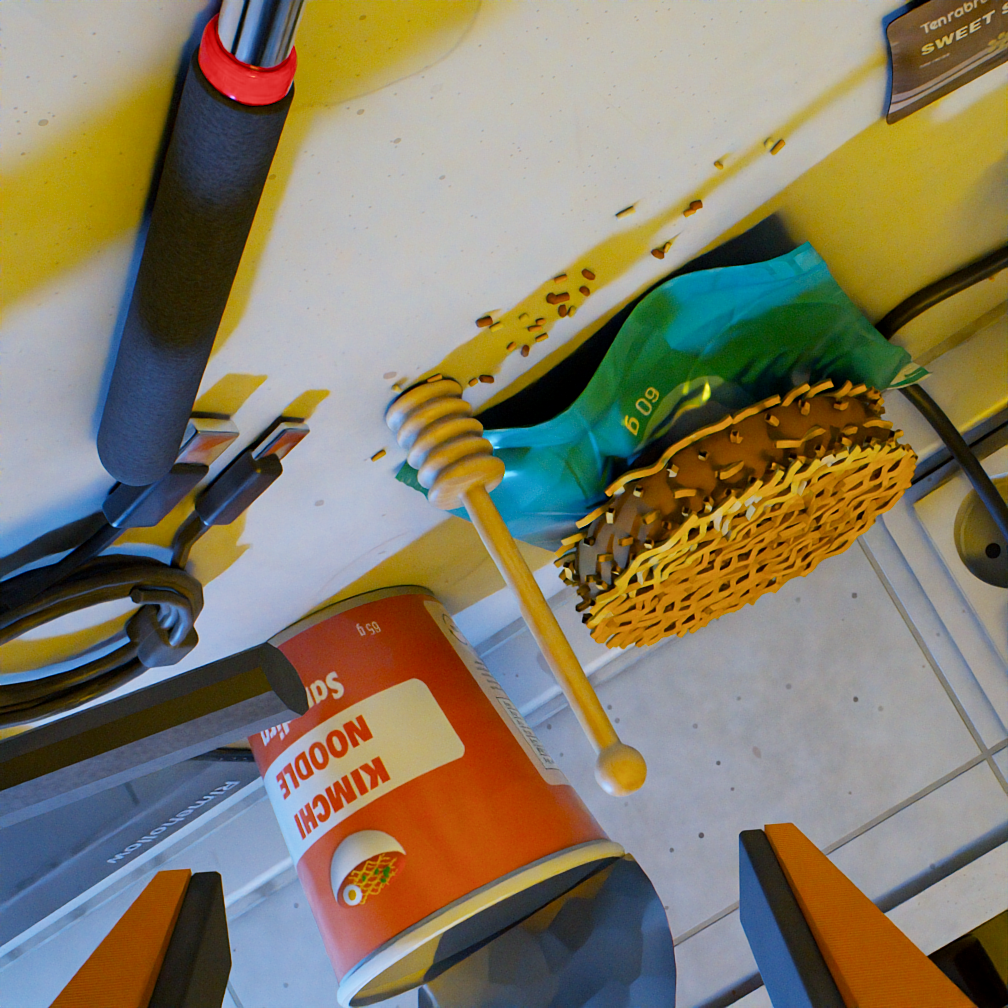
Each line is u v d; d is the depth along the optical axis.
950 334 0.582
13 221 0.276
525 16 0.299
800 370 0.476
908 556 0.592
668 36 0.328
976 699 0.592
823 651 0.605
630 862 0.526
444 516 0.489
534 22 0.302
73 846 0.564
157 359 0.309
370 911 0.483
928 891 0.588
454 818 0.486
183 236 0.281
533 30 0.304
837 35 0.361
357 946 0.486
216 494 0.392
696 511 0.444
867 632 0.601
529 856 0.489
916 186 0.455
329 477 0.426
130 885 0.647
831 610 0.604
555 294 0.401
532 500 0.458
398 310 0.369
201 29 0.259
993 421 0.589
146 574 0.397
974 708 0.593
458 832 0.485
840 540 0.525
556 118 0.333
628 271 0.410
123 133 0.271
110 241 0.294
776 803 0.607
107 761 0.320
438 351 0.396
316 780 0.493
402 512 0.470
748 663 0.610
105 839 0.576
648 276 0.418
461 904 0.476
